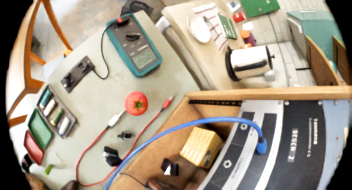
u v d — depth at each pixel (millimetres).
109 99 224
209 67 402
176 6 309
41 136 87
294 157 62
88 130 186
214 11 467
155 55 266
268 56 319
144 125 277
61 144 131
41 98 100
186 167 339
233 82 533
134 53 232
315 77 229
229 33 509
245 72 434
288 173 55
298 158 56
